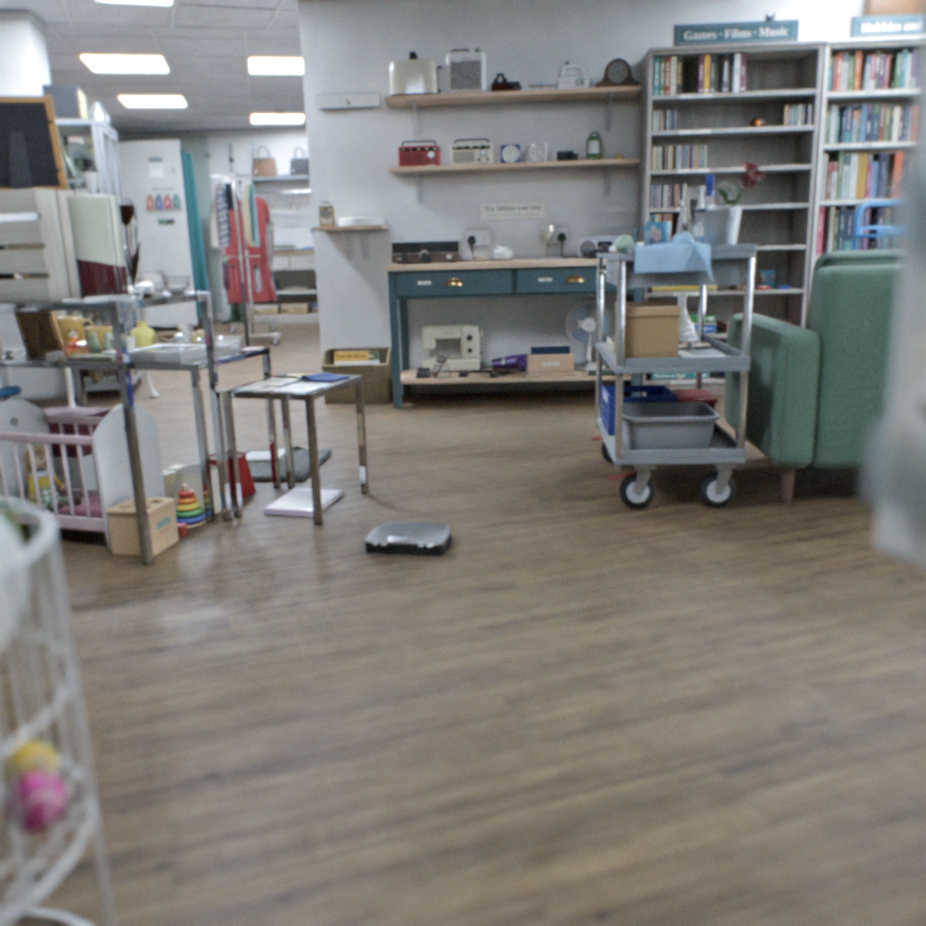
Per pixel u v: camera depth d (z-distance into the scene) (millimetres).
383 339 5355
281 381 3093
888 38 4486
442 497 3204
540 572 2457
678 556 2547
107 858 1353
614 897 1242
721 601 2227
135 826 1426
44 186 2651
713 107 4888
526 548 2651
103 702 1821
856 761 1541
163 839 1392
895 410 780
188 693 1847
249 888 1280
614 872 1290
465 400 5133
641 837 1364
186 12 5290
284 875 1305
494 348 5328
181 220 9729
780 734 1631
